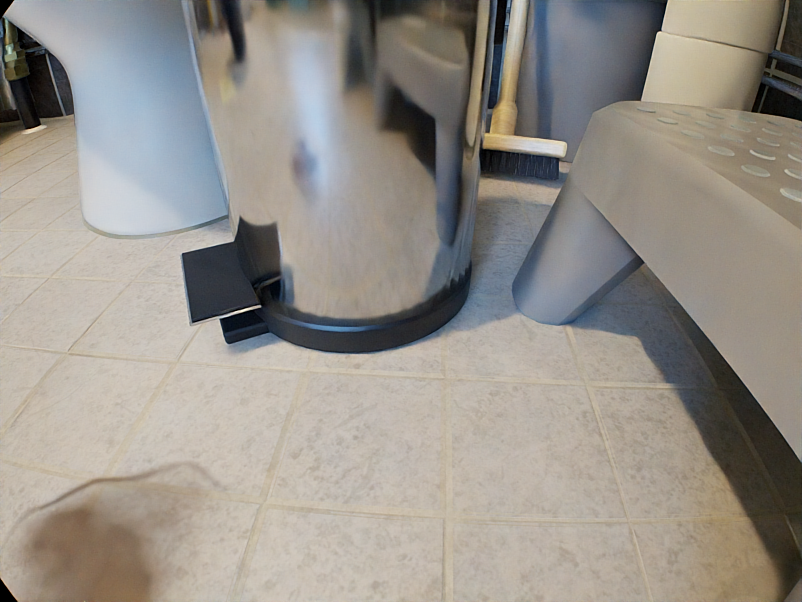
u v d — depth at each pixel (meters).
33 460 0.235
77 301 0.365
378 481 0.238
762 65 0.362
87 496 0.221
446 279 0.317
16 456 0.236
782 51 0.417
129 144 0.419
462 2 0.208
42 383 0.286
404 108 0.222
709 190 0.166
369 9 0.189
